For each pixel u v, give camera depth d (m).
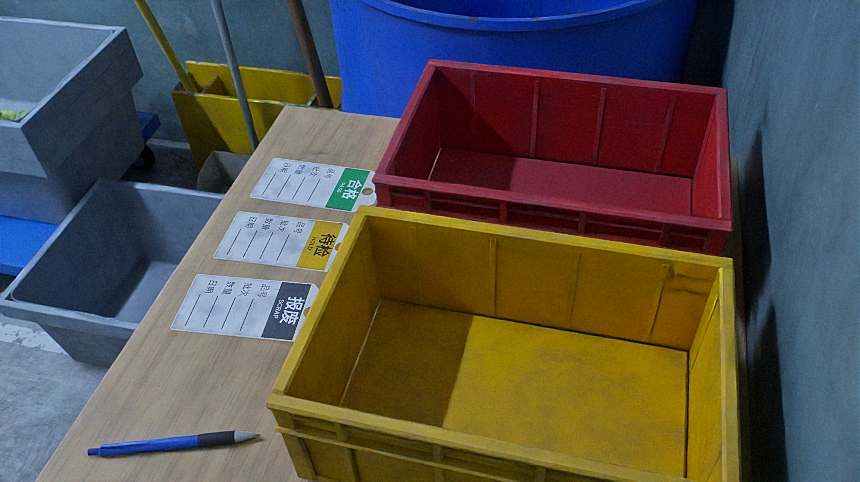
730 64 0.965
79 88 1.590
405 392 0.603
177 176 2.098
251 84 1.960
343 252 0.571
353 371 0.622
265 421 0.605
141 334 0.677
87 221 1.681
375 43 1.005
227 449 0.589
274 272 0.723
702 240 0.594
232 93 2.000
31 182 1.605
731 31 0.999
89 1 1.915
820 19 0.558
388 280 0.657
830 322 0.436
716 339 0.512
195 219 1.722
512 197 0.606
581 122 0.760
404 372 0.617
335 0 1.054
